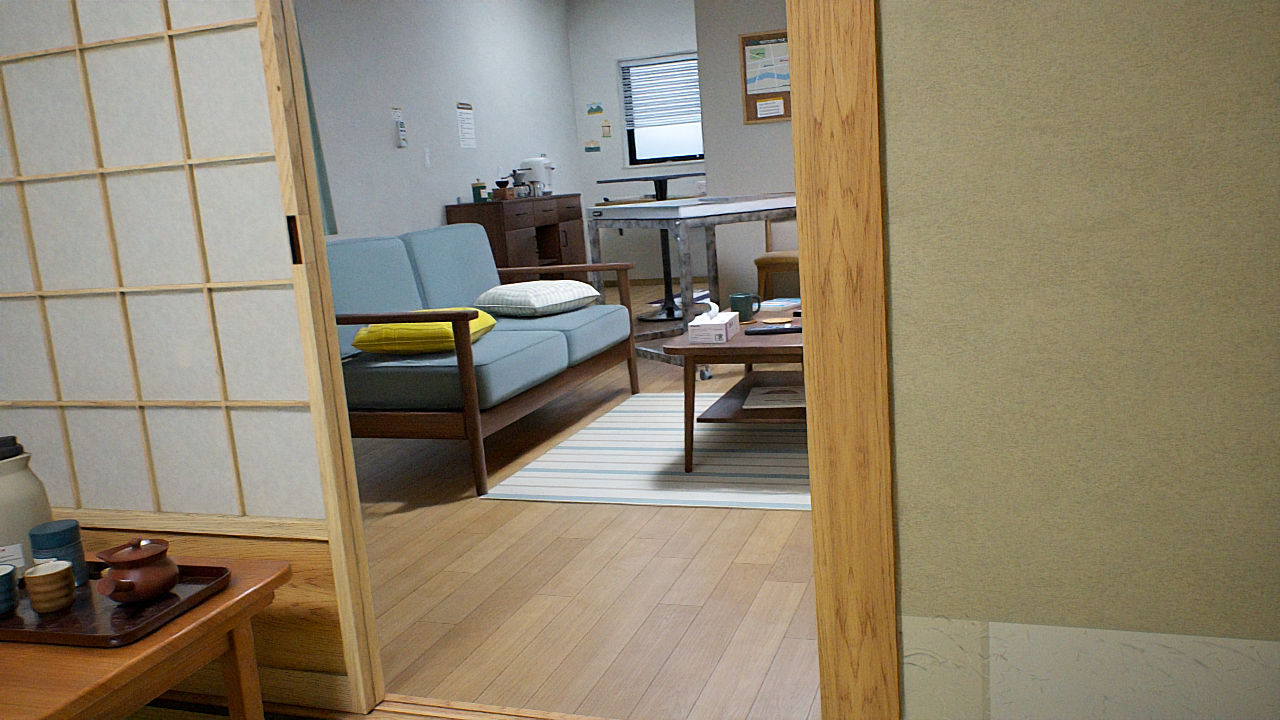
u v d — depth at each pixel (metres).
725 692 1.858
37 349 1.998
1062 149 1.288
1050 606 1.404
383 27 6.099
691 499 2.953
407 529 2.902
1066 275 1.315
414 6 6.420
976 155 1.323
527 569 2.528
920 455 1.423
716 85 5.915
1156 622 1.362
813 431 1.460
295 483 1.853
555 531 2.788
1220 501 1.307
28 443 2.057
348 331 3.442
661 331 5.453
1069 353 1.332
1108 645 1.388
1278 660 1.321
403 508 3.100
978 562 1.425
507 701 1.887
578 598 2.328
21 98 1.889
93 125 1.837
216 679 1.977
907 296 1.386
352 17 5.812
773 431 3.637
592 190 8.864
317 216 1.753
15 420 2.056
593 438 3.738
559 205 7.404
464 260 4.227
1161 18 1.225
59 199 1.906
